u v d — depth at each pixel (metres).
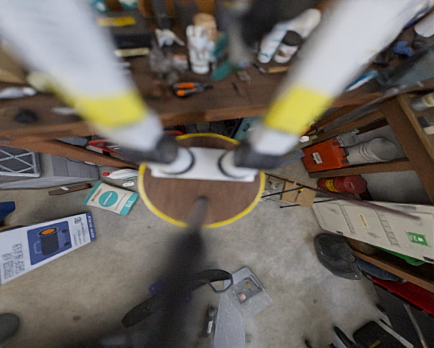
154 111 0.507
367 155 1.108
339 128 1.115
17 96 0.445
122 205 1.222
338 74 0.180
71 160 1.028
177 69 0.468
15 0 0.092
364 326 1.343
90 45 0.125
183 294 0.054
